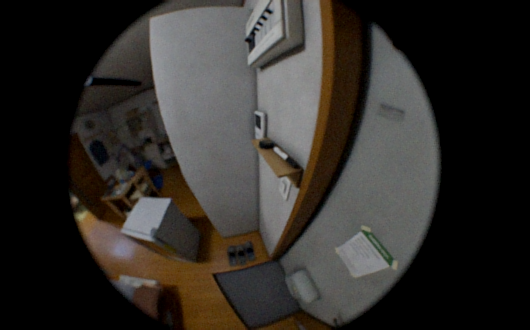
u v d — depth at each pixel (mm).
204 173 721
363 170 220
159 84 364
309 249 504
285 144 395
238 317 515
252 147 725
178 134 536
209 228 1463
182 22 222
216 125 581
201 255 1108
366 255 183
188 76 398
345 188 286
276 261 1127
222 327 396
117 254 718
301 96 251
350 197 268
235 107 559
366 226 205
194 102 479
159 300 371
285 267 948
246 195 962
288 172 304
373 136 178
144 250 964
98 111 1198
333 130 207
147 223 646
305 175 294
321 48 136
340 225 306
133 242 1001
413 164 93
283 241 576
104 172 1498
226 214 1041
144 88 1731
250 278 955
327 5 58
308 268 510
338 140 229
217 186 814
